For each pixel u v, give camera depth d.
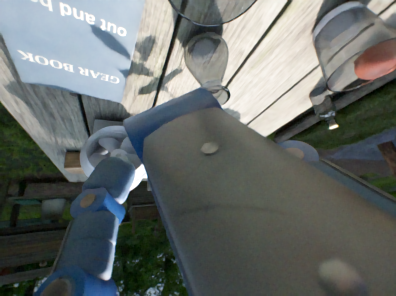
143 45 0.268
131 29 0.232
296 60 0.332
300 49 0.310
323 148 1.989
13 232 2.366
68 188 3.575
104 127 0.391
